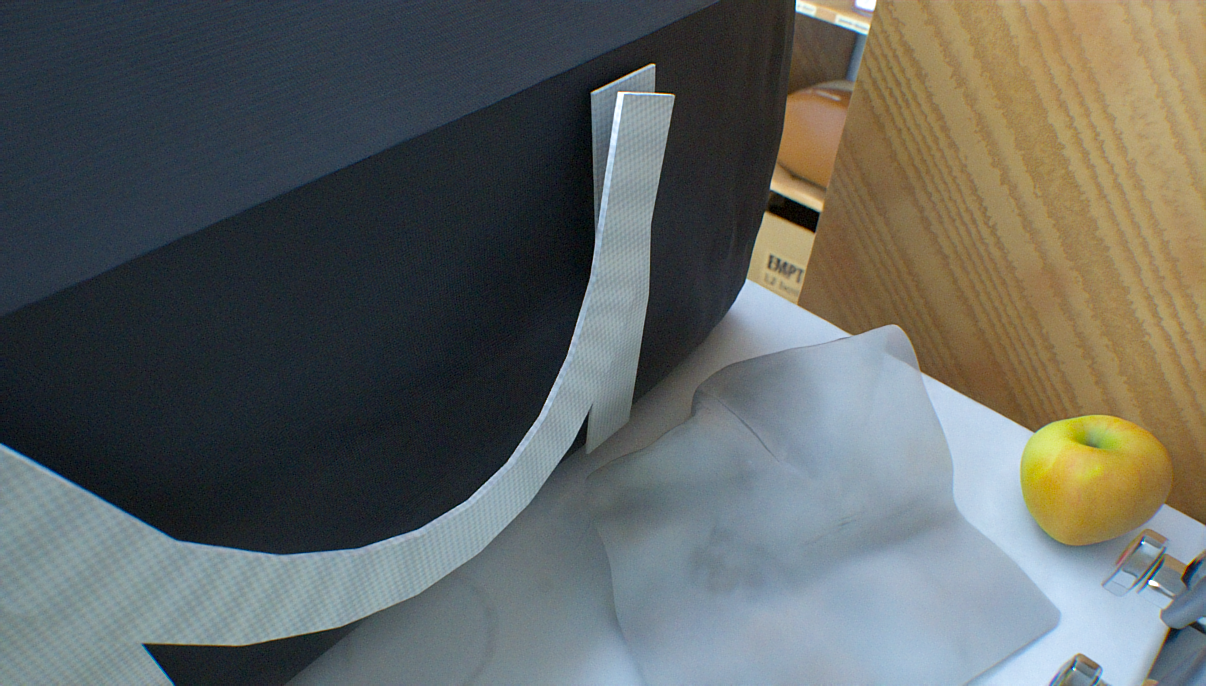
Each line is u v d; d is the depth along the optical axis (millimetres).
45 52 245
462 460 385
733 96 405
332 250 267
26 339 209
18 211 220
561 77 306
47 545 215
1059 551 460
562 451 361
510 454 418
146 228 226
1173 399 528
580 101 320
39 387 218
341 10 291
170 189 237
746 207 479
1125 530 433
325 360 291
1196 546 466
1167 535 470
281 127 259
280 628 282
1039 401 595
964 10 494
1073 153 493
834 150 1572
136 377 238
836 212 630
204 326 246
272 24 279
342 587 291
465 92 287
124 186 233
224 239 236
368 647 408
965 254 575
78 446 235
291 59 274
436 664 403
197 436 264
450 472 382
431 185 284
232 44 270
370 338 303
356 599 300
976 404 539
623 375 447
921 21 514
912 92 542
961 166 545
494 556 446
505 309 353
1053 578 448
